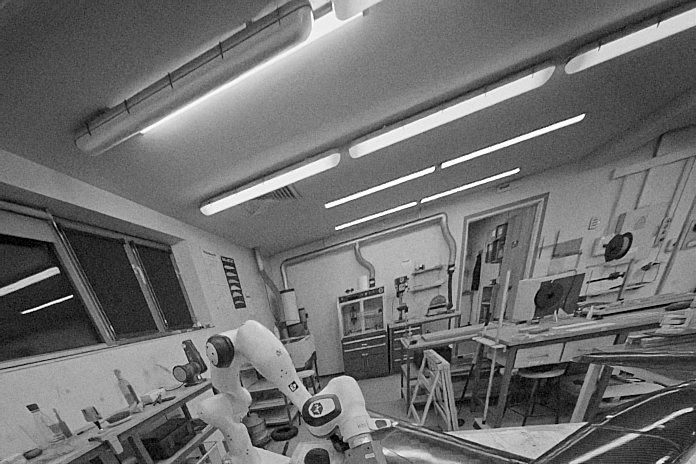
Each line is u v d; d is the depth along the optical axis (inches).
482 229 244.41
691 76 85.00
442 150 95.08
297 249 187.82
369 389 175.72
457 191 146.03
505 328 97.94
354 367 193.81
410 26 46.83
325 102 59.71
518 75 63.93
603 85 78.51
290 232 148.77
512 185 149.42
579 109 89.07
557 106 84.01
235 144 66.48
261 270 168.01
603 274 161.75
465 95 67.18
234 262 142.35
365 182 106.60
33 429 54.35
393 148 85.94
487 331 99.86
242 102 54.45
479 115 78.86
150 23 37.50
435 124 71.18
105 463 68.37
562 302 99.90
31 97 43.70
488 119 82.13
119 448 51.30
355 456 27.84
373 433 29.15
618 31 58.56
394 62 53.47
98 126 51.59
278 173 82.23
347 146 78.76
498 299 206.78
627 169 137.88
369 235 171.27
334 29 44.27
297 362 154.43
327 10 40.92
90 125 49.98
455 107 68.26
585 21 54.47
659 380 47.00
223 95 51.78
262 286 178.93
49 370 57.65
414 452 28.44
